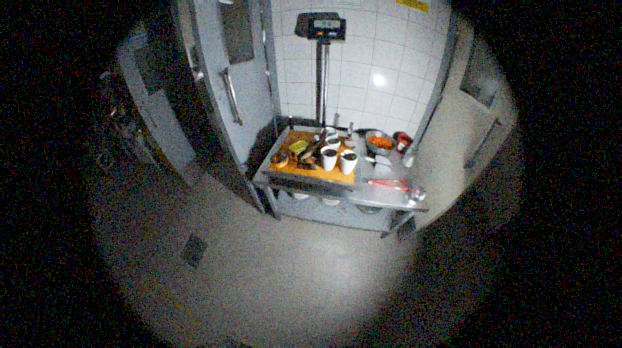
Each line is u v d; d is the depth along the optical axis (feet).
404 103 2.682
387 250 3.309
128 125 4.392
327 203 3.685
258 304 2.501
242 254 3.403
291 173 2.353
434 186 2.361
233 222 4.073
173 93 3.249
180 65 3.135
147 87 3.710
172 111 3.443
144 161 5.503
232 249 3.477
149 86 3.664
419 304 2.048
